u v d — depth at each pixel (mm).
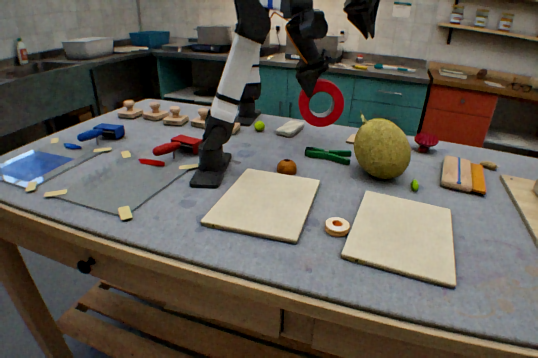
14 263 894
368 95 2527
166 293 645
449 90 2392
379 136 791
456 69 2747
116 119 1186
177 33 3331
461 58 2710
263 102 2805
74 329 1086
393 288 526
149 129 1107
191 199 727
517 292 526
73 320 1118
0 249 843
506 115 2787
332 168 916
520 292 526
